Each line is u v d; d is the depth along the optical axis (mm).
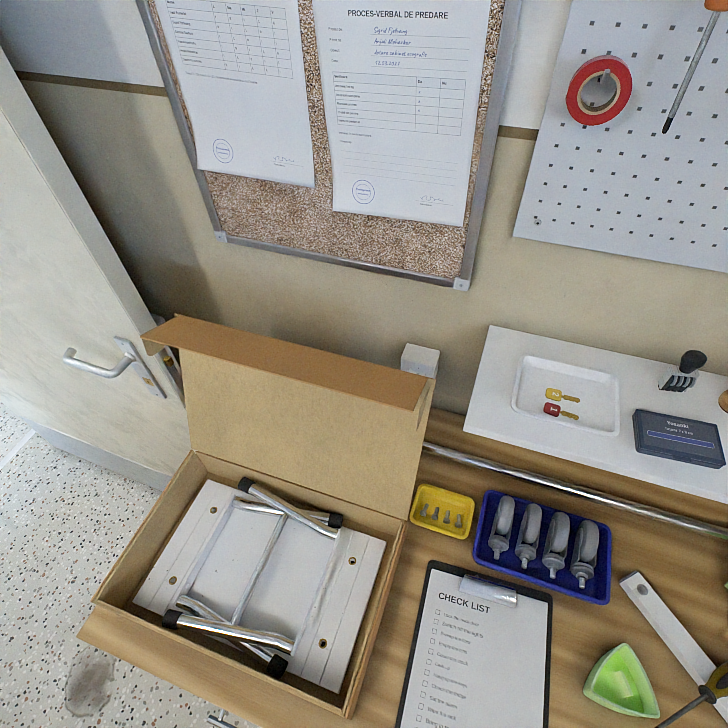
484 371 766
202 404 852
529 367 764
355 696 673
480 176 620
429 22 513
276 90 631
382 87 581
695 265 612
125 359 946
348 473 809
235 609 779
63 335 1034
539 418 685
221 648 778
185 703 1430
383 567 853
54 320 991
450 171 634
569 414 700
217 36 603
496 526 850
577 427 671
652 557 852
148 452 1507
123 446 1571
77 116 802
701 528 856
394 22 524
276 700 732
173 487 878
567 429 690
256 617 785
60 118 819
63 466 1977
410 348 943
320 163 694
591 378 743
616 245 628
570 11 463
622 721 701
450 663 752
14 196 697
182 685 749
